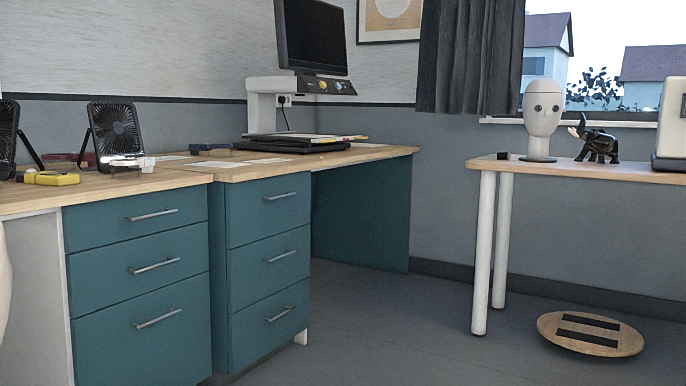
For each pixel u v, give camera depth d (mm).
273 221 1774
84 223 1228
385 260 3014
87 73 1866
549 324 2159
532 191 2611
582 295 2549
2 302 732
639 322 2352
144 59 2070
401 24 2827
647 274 2403
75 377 1260
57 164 1720
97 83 1904
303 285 1980
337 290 2692
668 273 2360
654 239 2369
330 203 3152
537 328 2150
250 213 1663
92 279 1261
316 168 1941
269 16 2713
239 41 2535
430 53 2594
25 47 1673
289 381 1795
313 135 2431
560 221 2564
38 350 1310
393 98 2922
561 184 2538
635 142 2354
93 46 1876
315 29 2293
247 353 1722
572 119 2573
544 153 2098
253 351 1750
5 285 735
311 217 3238
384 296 2619
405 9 2804
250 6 2578
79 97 1849
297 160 1984
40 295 1269
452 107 2523
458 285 2802
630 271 2437
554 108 1993
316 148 2260
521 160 2116
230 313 1644
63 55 1783
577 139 2474
